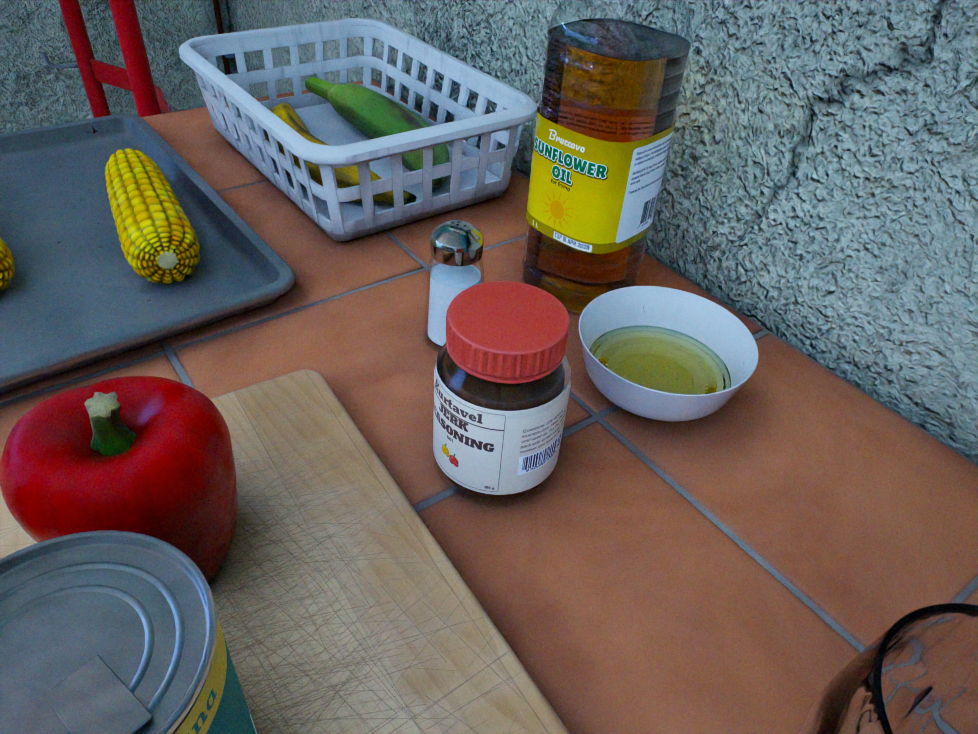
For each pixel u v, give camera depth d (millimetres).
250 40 706
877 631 346
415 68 729
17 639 183
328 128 749
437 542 343
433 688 288
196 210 599
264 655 294
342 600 315
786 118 474
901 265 444
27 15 1072
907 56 401
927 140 407
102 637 185
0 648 181
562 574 359
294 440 386
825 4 429
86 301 498
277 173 663
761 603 354
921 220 425
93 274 523
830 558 377
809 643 339
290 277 504
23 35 1083
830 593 361
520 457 361
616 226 479
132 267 533
